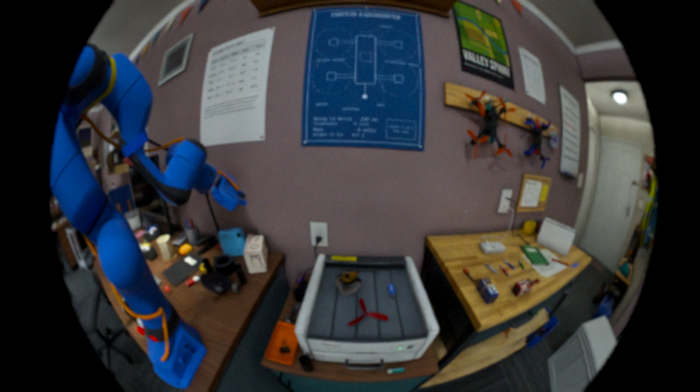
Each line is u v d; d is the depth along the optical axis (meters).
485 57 0.491
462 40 0.481
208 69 0.529
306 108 0.592
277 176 0.663
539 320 0.406
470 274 0.439
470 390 0.391
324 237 0.721
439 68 0.532
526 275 0.361
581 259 0.280
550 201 0.654
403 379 0.303
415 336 0.318
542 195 0.637
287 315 0.500
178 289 0.367
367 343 0.318
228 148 0.636
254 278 0.552
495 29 0.430
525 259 0.440
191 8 0.365
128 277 0.084
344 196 0.677
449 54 0.510
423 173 0.645
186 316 0.285
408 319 0.382
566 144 0.539
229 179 0.504
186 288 0.391
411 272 0.538
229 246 0.635
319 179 0.662
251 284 0.519
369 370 0.337
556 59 0.386
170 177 0.262
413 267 0.561
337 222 0.706
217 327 0.305
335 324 0.371
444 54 0.512
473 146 0.607
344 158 0.639
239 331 0.326
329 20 0.488
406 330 0.347
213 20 0.439
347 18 0.485
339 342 0.320
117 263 0.069
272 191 0.680
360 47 0.523
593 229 0.930
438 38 0.492
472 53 0.494
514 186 0.642
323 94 0.578
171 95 0.550
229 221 0.728
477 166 0.628
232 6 0.424
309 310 0.382
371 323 0.377
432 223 0.698
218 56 0.513
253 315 0.432
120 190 0.517
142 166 0.181
